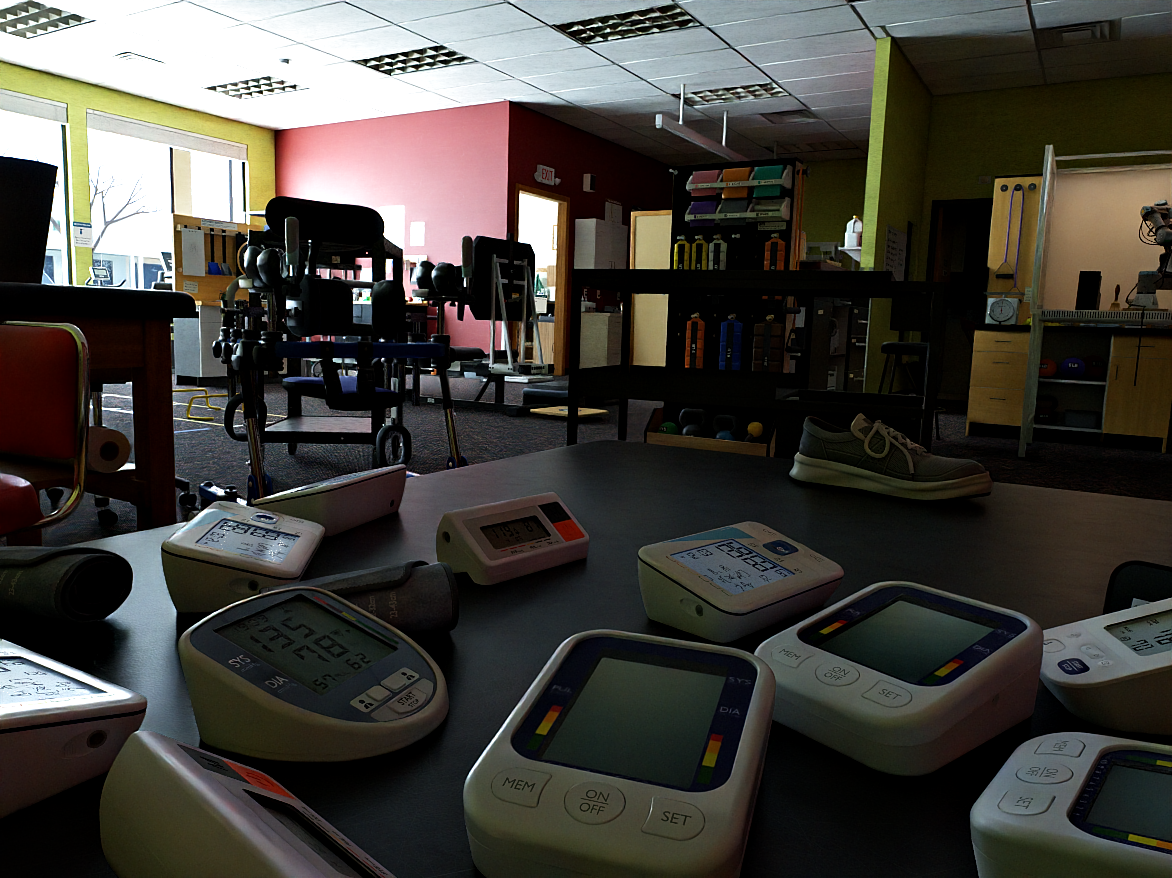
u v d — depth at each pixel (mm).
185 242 7963
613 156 12197
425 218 10828
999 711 469
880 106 7543
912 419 2005
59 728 381
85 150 9904
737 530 725
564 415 6102
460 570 739
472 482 1181
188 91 10065
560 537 794
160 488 2024
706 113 10301
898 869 359
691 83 9050
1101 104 8455
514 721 384
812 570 679
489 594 701
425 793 405
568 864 319
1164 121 8209
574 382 2284
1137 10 6655
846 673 464
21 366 1412
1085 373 5889
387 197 11121
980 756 458
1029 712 497
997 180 6218
